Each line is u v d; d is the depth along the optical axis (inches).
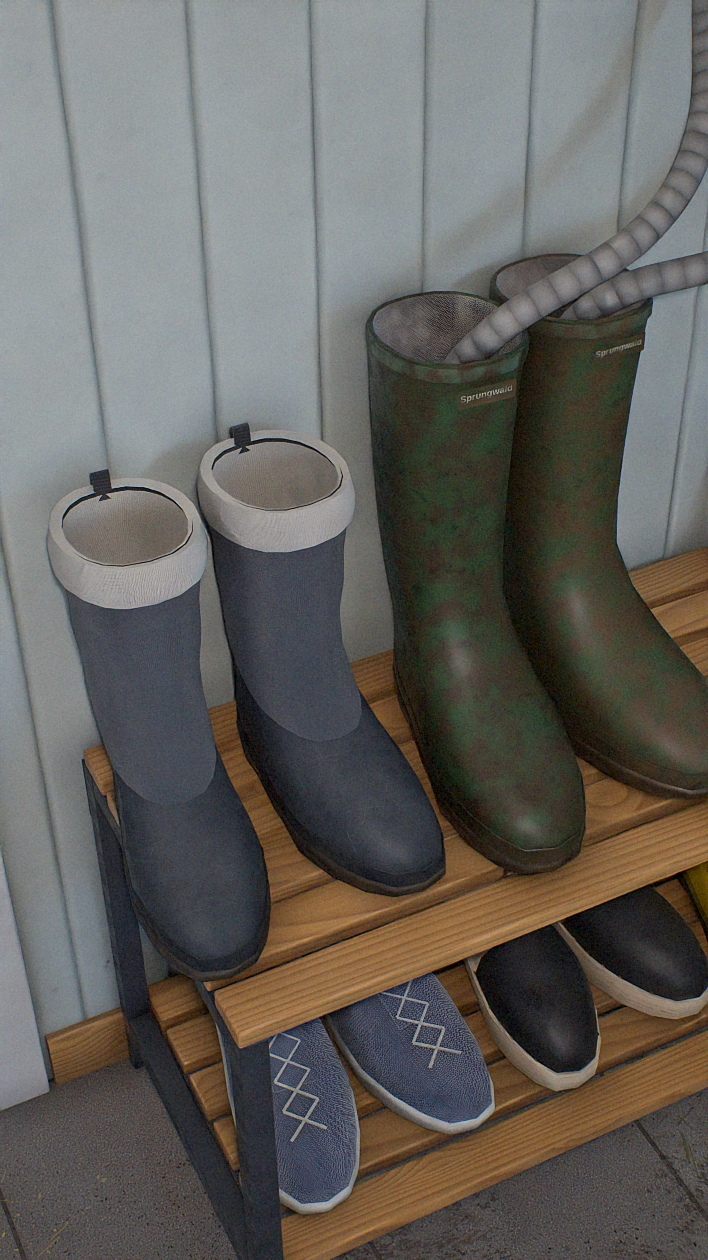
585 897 53.90
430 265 54.91
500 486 53.82
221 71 47.84
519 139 53.66
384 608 62.80
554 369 53.18
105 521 52.52
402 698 60.04
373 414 53.96
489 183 54.10
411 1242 63.62
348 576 61.06
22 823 60.78
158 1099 68.71
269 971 51.68
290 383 55.06
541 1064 63.31
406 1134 62.70
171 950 51.07
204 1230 64.12
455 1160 61.82
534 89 53.00
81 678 58.17
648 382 62.28
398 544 55.61
